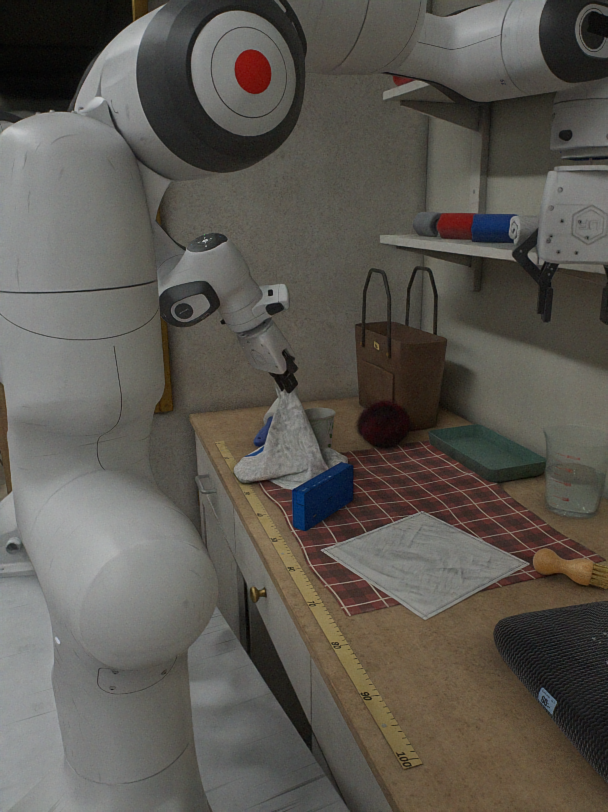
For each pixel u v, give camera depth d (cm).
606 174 67.5
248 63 35.7
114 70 39.8
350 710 74.3
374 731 71.2
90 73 44.5
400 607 93.5
